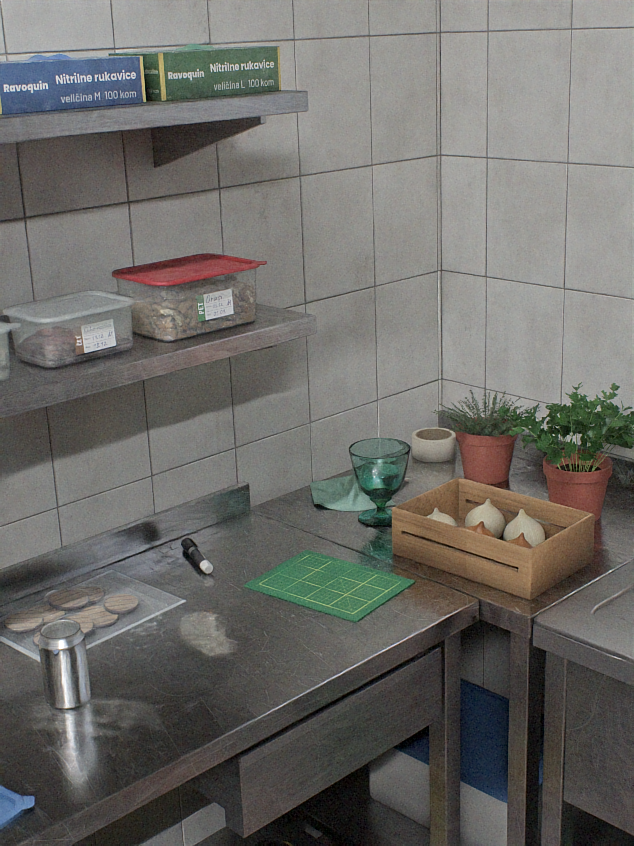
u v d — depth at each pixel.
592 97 2.312
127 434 2.183
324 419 2.533
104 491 2.176
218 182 2.212
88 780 1.562
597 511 2.289
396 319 2.626
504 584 2.025
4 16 1.855
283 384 2.429
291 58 2.270
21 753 1.626
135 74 1.705
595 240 2.386
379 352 2.609
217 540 2.277
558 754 1.997
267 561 2.180
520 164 2.471
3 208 1.920
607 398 2.346
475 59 2.488
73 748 1.633
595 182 2.353
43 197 1.966
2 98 1.580
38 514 2.087
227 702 1.730
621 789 1.921
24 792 1.542
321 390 2.509
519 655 2.012
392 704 1.941
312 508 2.410
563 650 1.908
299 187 2.351
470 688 2.712
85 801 1.520
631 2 2.205
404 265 2.608
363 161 2.458
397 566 2.142
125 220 2.086
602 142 2.320
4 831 1.468
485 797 2.359
